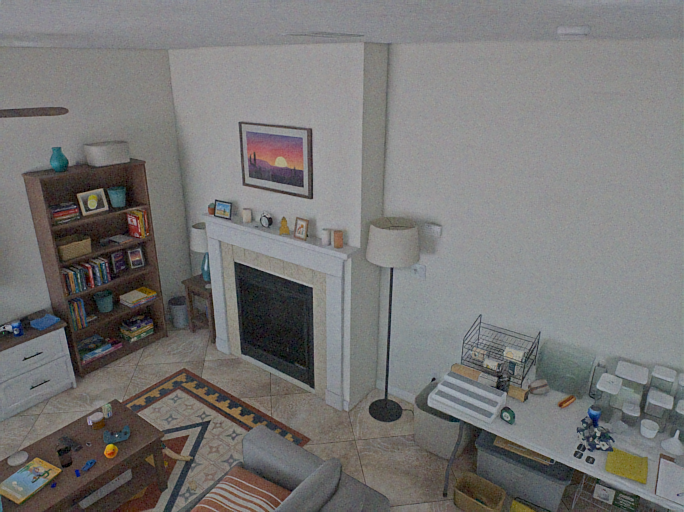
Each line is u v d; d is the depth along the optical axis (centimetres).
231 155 411.9
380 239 330.6
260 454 275.0
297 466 262.3
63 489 265.1
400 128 341.8
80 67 408.3
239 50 373.5
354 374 389.5
